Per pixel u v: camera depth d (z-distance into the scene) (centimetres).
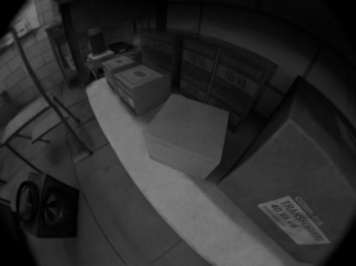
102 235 44.6
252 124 33.4
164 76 29.4
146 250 43.6
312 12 8.5
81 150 75.6
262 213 14.1
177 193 20.8
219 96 28.1
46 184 33.8
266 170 11.0
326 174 5.3
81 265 29.3
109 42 164.9
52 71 122.2
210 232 16.4
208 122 19.9
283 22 17.3
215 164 16.5
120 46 147.3
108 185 63.5
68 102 109.5
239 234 15.9
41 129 56.0
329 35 9.5
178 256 42.8
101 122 30.0
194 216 18.3
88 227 45.5
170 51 32.3
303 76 21.2
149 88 28.4
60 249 30.8
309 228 7.1
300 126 6.8
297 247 9.1
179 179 22.5
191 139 17.5
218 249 14.4
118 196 60.4
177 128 18.6
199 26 36.4
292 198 8.9
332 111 10.5
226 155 26.4
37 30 65.1
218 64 23.5
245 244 14.5
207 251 14.2
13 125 28.0
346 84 11.3
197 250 14.4
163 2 37.5
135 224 51.9
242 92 22.8
